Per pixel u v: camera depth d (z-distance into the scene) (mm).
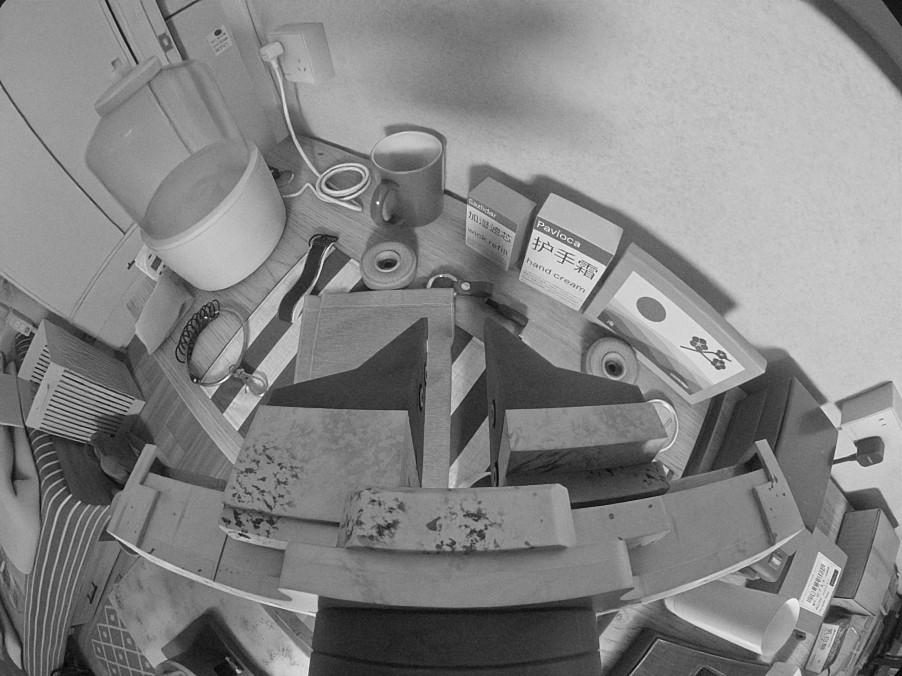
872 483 196
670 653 202
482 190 330
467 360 356
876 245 103
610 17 148
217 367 360
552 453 69
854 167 88
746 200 192
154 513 62
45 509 525
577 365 352
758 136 144
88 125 566
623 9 136
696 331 255
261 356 364
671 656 200
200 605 275
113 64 497
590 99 224
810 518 174
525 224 334
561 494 50
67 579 559
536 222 295
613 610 58
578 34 177
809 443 202
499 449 87
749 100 129
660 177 242
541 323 370
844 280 150
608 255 276
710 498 63
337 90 385
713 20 100
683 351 285
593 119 240
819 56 57
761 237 204
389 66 307
